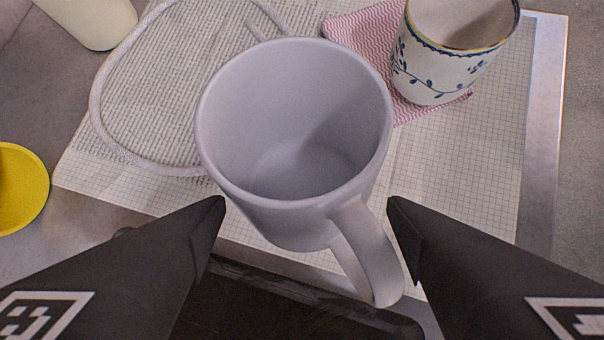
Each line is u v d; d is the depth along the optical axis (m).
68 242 0.281
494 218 0.254
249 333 0.241
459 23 0.245
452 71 0.206
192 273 0.098
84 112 0.324
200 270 0.102
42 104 0.333
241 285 0.252
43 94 0.337
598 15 1.226
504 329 0.060
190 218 0.108
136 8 0.364
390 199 0.128
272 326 0.241
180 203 0.283
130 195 0.290
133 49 0.345
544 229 0.248
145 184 0.292
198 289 0.254
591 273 0.945
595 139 1.073
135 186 0.292
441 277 0.082
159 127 0.310
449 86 0.221
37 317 0.061
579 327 0.058
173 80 0.327
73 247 0.279
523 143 0.271
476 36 0.240
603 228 0.982
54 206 0.293
